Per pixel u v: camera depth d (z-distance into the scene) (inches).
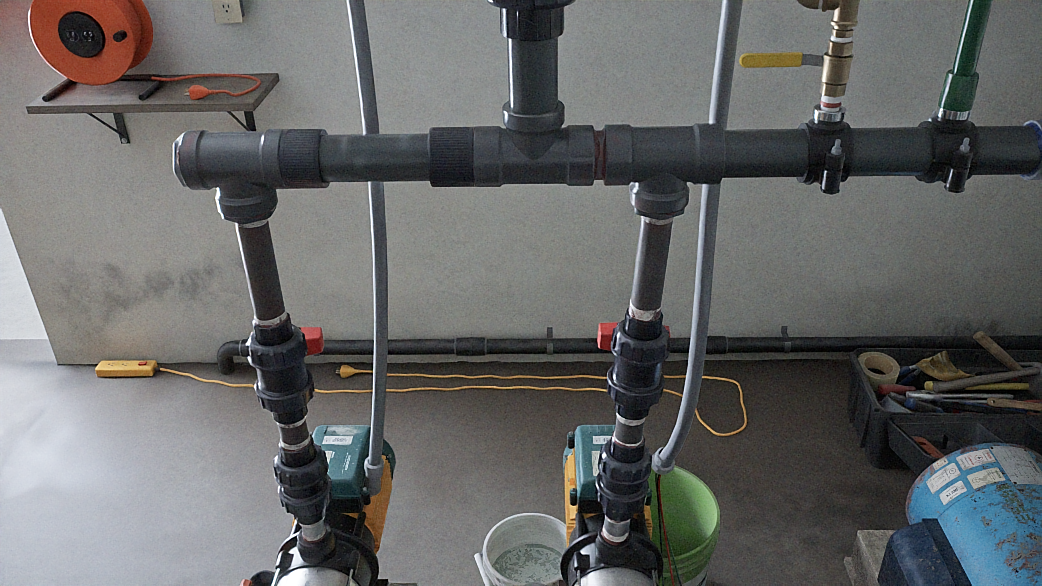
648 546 58.43
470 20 87.54
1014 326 105.01
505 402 102.29
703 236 49.64
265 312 47.10
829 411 99.65
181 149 42.03
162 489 90.99
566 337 107.07
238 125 93.74
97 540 85.09
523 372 107.30
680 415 56.62
